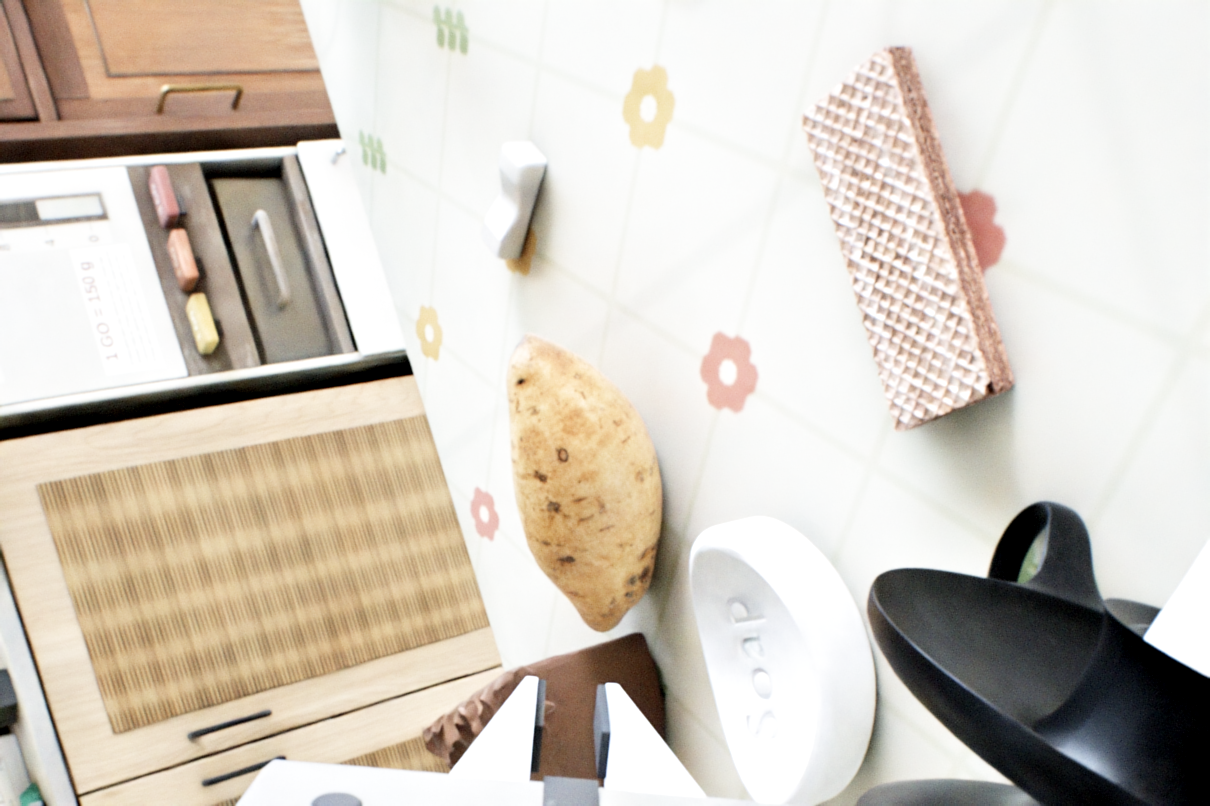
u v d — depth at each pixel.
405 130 0.496
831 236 0.311
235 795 1.458
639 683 0.437
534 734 0.223
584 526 0.386
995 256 0.270
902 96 0.270
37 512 1.389
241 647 1.481
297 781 0.137
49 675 1.374
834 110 0.286
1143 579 0.261
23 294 1.400
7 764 1.603
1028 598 0.245
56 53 1.489
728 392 0.365
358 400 1.599
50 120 1.450
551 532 0.393
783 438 0.349
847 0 0.285
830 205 0.297
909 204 0.275
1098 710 0.183
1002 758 0.154
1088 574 0.255
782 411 0.346
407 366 1.700
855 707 0.335
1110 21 0.234
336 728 1.529
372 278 1.603
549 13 0.389
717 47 0.328
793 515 0.354
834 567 0.345
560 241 0.421
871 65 0.273
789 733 0.342
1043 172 0.254
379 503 1.593
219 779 1.417
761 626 0.342
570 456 0.374
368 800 0.133
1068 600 0.248
